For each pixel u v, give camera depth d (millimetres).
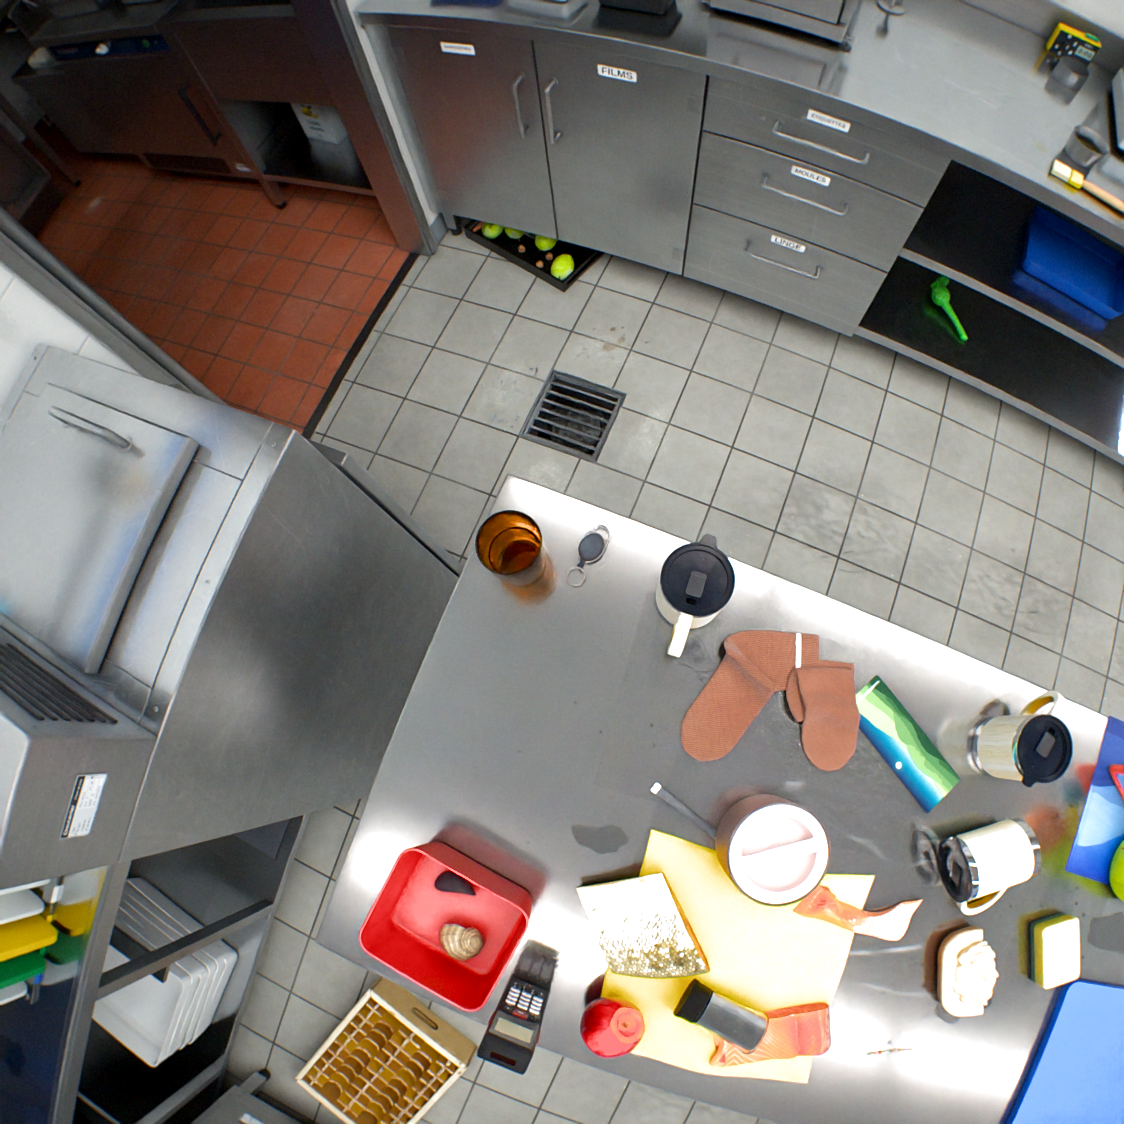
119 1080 1287
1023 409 1651
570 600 809
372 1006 1426
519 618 806
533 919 739
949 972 686
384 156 1492
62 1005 704
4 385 778
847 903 735
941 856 733
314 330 1899
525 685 791
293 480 791
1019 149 963
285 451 750
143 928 1208
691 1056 702
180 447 719
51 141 2214
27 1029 692
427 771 773
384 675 1373
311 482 835
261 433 751
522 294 1904
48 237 2064
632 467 1791
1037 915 723
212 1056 1313
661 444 1803
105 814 612
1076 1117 648
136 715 688
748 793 764
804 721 765
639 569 815
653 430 1811
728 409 1821
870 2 1053
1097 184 952
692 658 794
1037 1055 680
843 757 765
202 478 742
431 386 1849
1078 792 752
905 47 1019
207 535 728
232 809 907
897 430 1807
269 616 852
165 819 736
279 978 1541
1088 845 737
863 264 1406
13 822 471
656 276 1911
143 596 715
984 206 1363
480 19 1039
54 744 511
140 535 700
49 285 774
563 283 1859
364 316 1903
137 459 718
